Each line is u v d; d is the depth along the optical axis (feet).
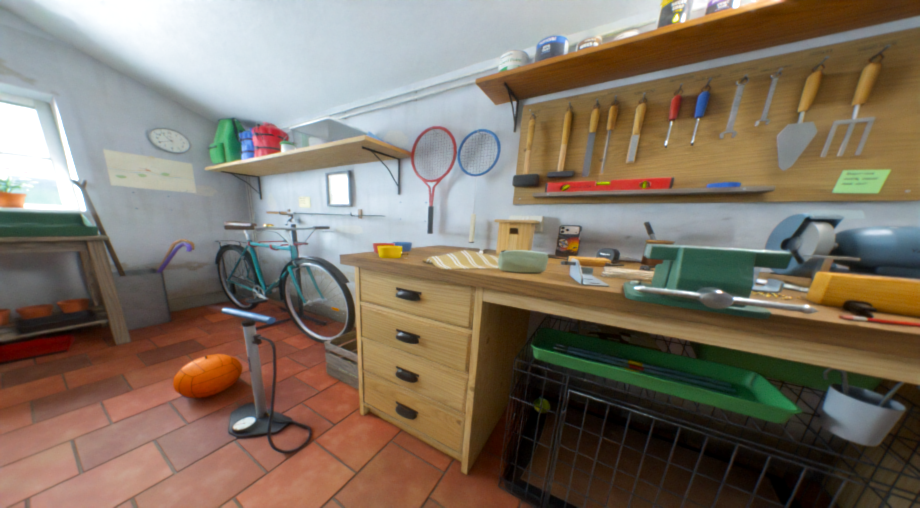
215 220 7.306
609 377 1.925
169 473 2.580
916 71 2.001
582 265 2.633
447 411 2.647
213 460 2.732
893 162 2.123
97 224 5.071
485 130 3.696
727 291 1.088
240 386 3.937
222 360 3.724
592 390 3.696
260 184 7.371
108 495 2.361
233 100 5.780
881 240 1.682
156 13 3.942
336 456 2.828
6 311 4.521
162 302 6.018
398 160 4.697
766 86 2.386
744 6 1.992
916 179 2.085
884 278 1.345
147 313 5.850
